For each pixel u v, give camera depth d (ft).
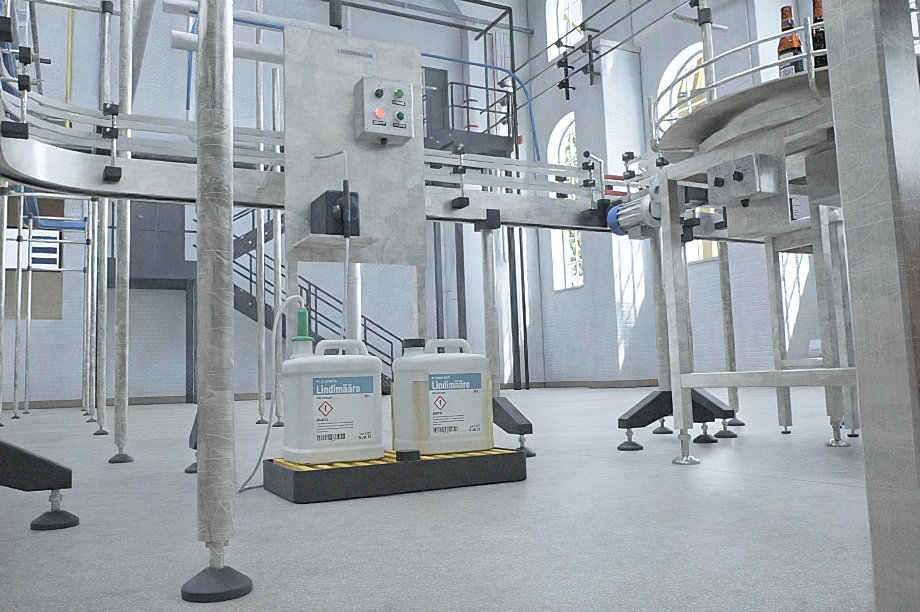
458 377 6.600
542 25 61.241
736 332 38.753
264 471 6.420
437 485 6.055
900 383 1.515
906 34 1.611
